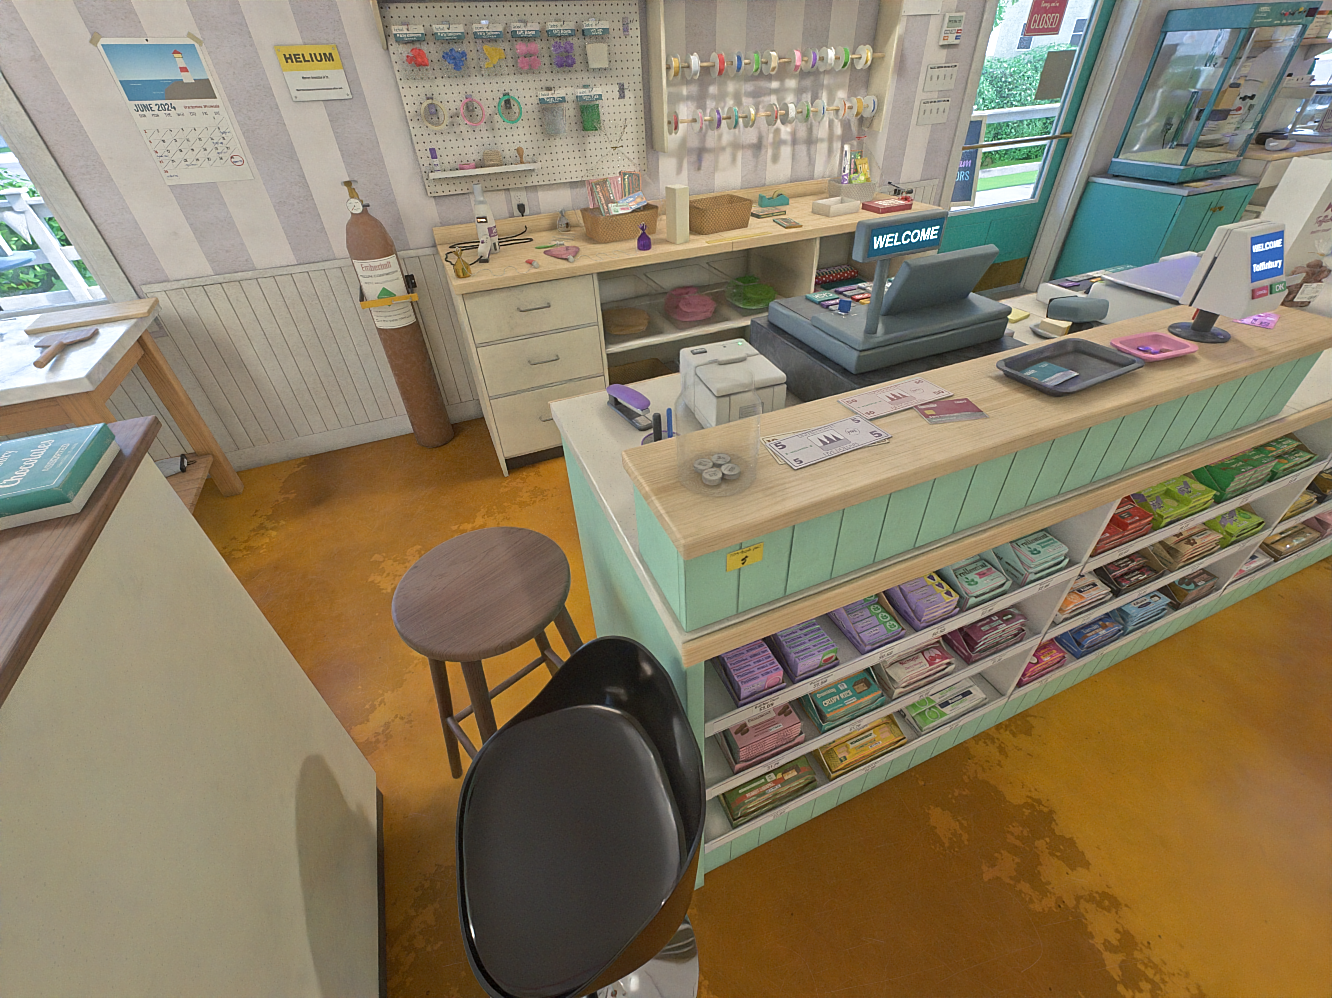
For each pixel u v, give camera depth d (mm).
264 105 2092
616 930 714
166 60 1938
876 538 785
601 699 938
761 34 2605
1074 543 1148
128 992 557
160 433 2530
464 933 708
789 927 1241
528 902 746
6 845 482
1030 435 753
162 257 2212
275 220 2284
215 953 690
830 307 1189
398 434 2947
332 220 2357
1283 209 1636
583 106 2417
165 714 723
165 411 2491
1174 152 3733
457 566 1110
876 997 1146
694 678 811
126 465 733
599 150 2583
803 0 2597
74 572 593
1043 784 1460
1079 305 1134
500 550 1142
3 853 478
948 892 1282
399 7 2074
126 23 1863
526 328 2287
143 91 1956
